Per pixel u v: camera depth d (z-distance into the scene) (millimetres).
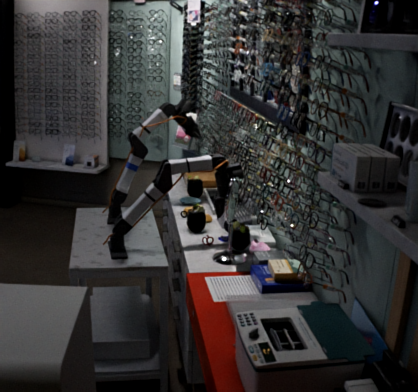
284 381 1304
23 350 1353
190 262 2256
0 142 5103
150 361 2480
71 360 1445
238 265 2242
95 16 4673
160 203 5169
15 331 1442
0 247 4293
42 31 4870
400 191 1156
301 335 1406
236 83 3439
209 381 1549
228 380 1463
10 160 5242
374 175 1132
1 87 4945
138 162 2758
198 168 2349
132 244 2478
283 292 1972
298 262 2071
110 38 4669
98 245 2448
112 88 4926
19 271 3873
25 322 1494
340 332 1414
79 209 2939
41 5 4804
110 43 4667
